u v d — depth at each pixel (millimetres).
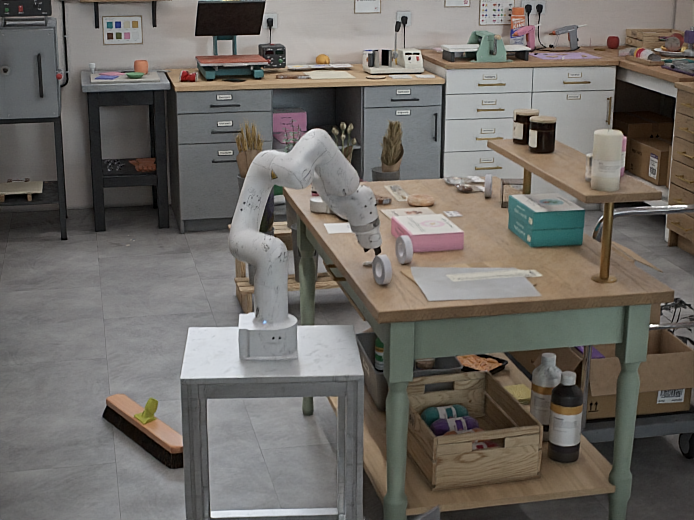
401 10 6957
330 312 5139
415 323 2814
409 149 6481
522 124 3365
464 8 7036
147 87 6195
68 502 3486
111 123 6775
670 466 3728
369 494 3548
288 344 2812
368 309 2813
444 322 2830
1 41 5824
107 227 6477
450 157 6546
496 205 3687
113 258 5909
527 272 3010
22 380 4384
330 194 2920
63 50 6602
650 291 2868
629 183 2920
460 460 3026
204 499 3109
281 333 2792
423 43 7042
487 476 3061
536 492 3026
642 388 3590
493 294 2835
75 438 3909
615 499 3070
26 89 5916
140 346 4732
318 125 7016
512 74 6488
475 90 6467
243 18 6373
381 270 2926
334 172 2839
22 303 5234
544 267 3055
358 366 2764
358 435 2759
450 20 7038
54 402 4191
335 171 2838
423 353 2841
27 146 6707
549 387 3266
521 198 3355
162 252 6015
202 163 6252
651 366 3624
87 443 3873
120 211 6817
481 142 6560
